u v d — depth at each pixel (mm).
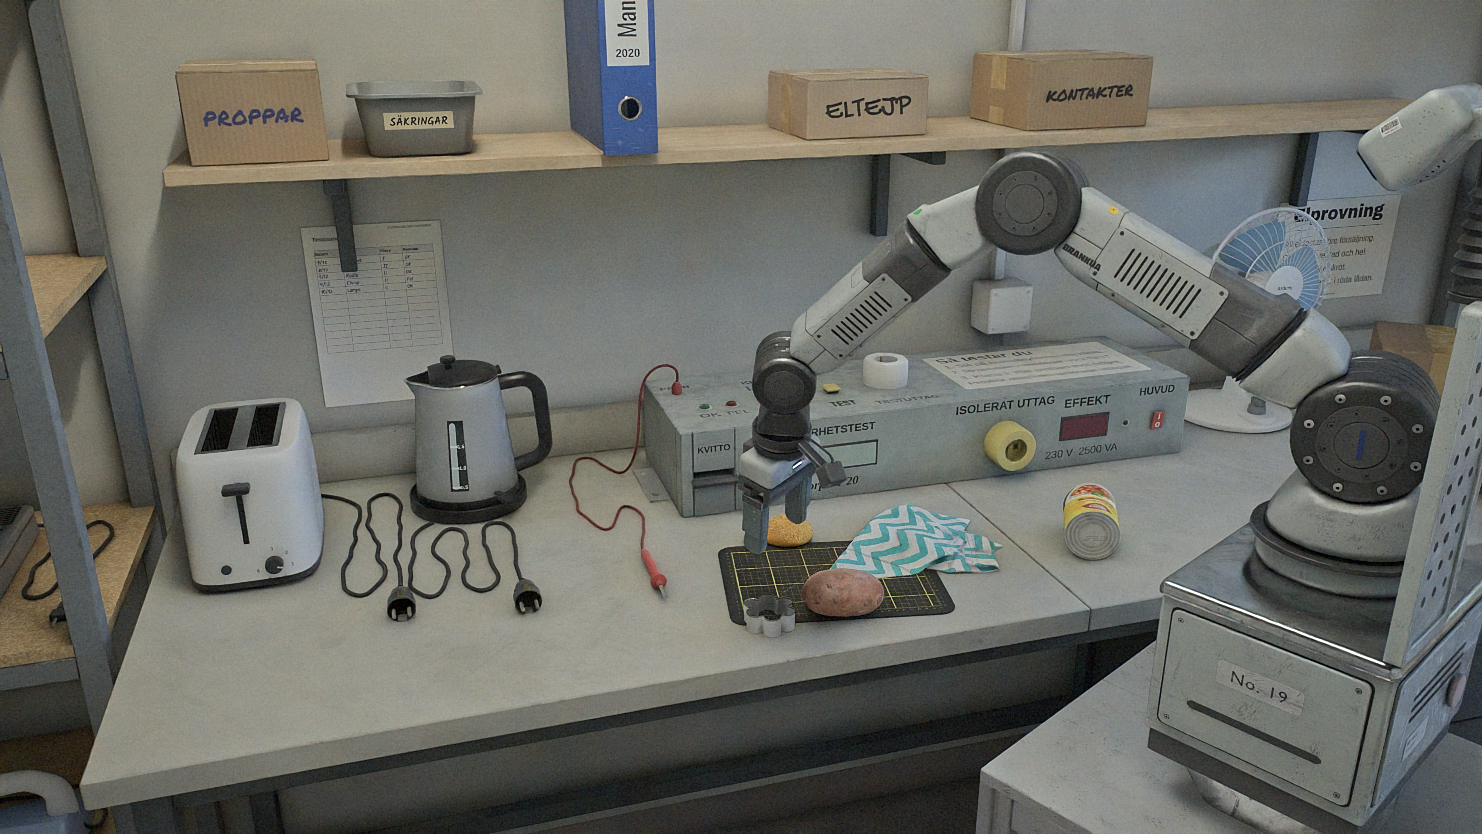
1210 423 2141
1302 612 1032
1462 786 1182
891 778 2547
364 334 1887
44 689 1934
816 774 2482
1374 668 961
